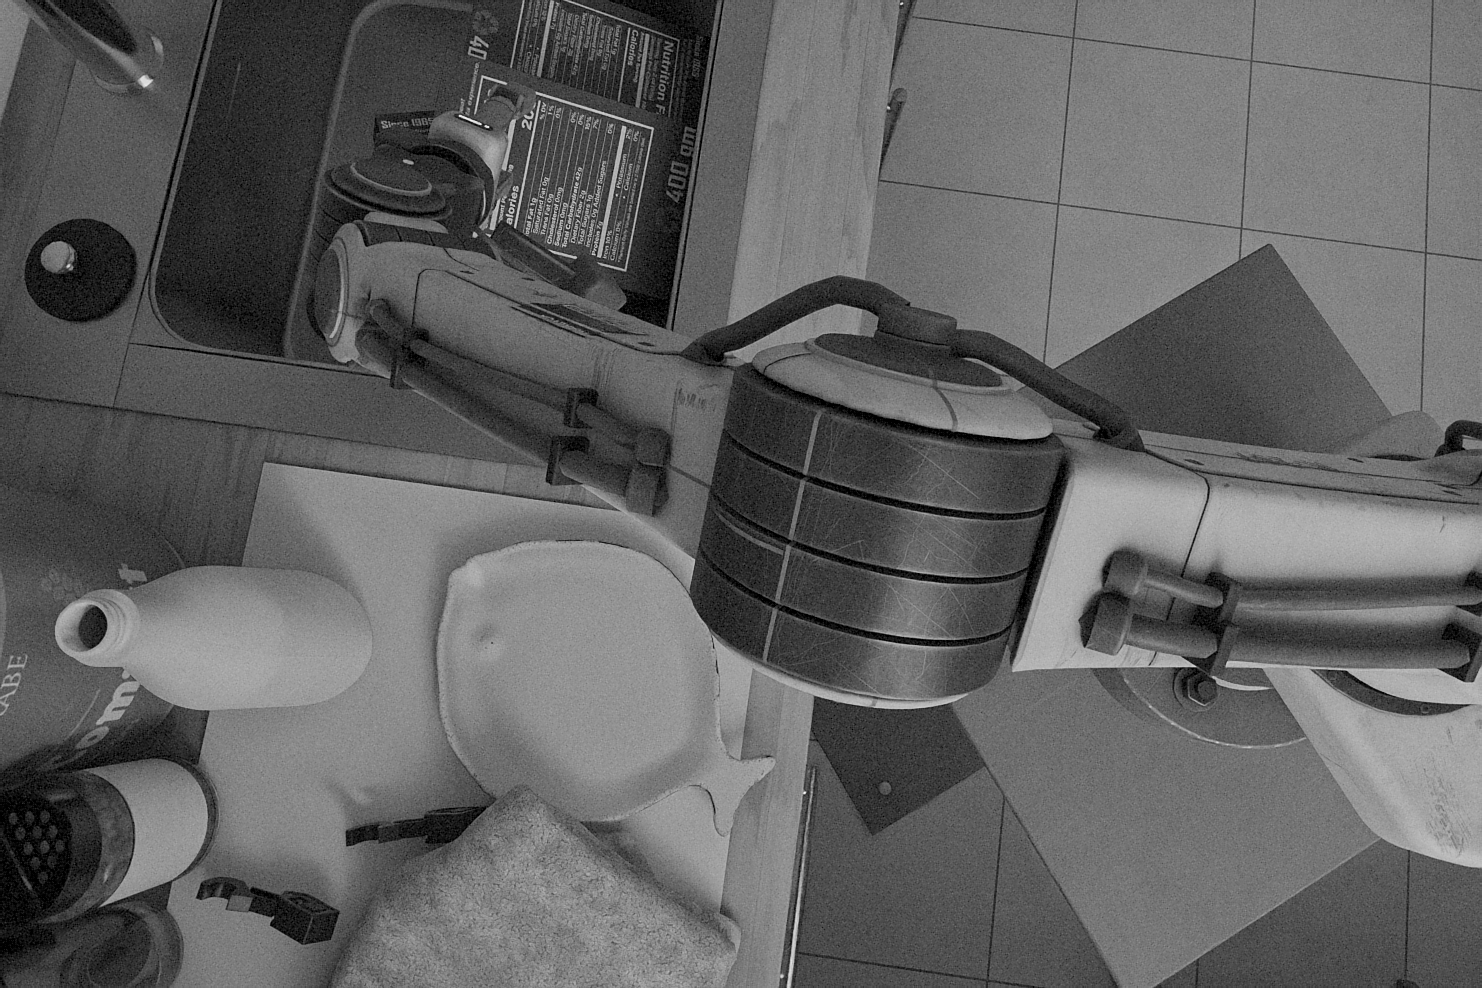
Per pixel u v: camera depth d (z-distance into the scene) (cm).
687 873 62.5
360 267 32.8
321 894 62.2
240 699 52.1
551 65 78.5
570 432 25.2
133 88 70.2
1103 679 60.2
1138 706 58.2
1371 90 169.3
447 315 29.4
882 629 18.3
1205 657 21.4
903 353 19.5
